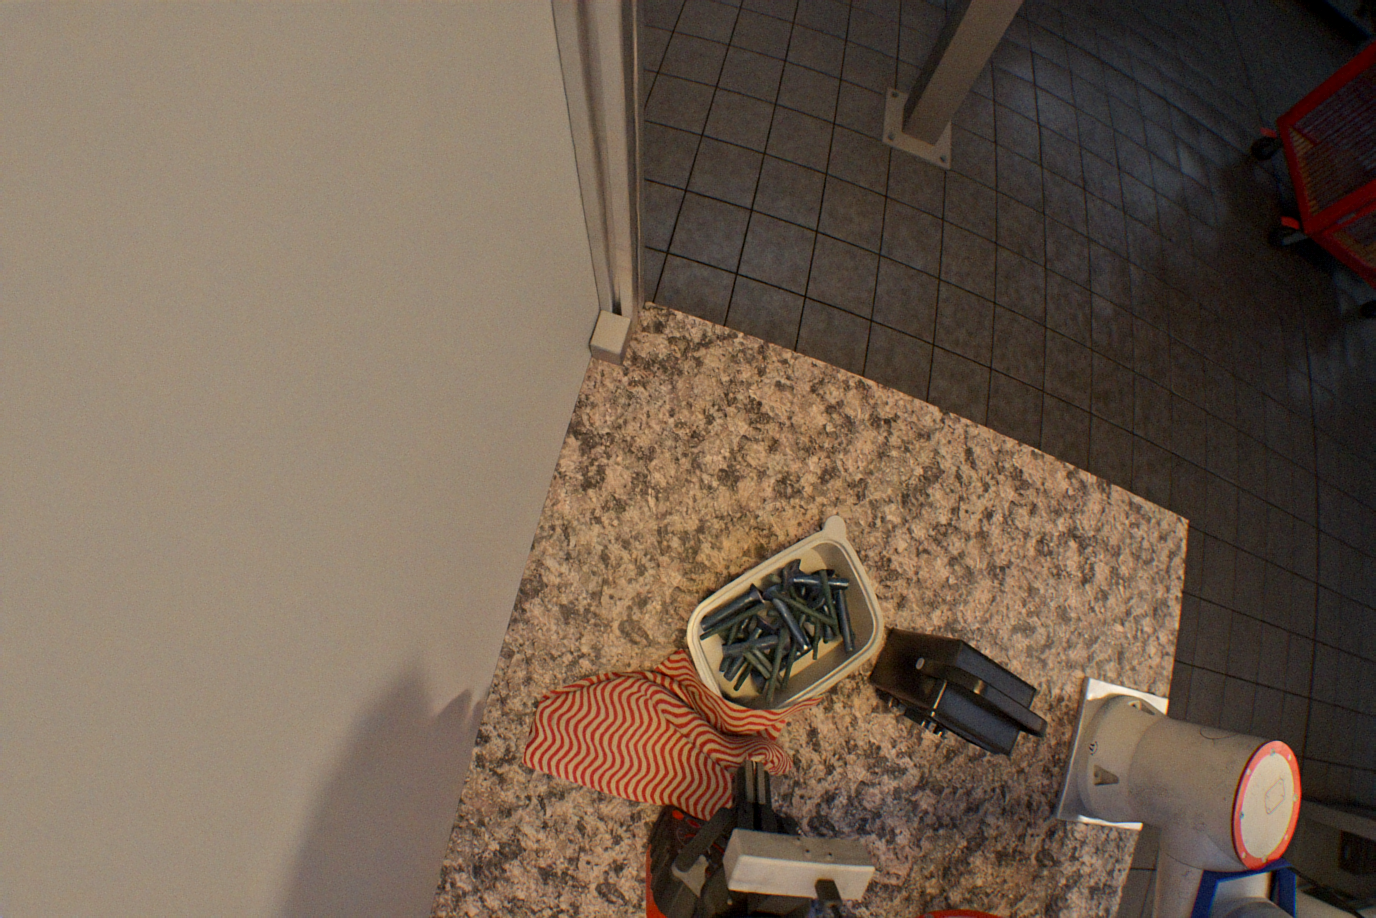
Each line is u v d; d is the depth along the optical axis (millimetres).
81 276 78
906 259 1428
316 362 167
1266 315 1425
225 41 92
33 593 78
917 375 1363
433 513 302
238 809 163
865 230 1444
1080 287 1423
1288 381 1374
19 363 69
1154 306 1417
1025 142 1527
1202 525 1277
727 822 362
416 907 441
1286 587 1228
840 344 1378
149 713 116
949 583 568
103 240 80
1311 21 1873
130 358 95
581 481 592
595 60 285
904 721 541
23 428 72
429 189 204
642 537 581
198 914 140
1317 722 1131
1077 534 576
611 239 469
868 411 606
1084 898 487
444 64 181
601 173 386
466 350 289
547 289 396
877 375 1363
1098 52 1647
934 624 560
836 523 519
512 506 466
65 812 87
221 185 107
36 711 80
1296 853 917
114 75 70
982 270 1426
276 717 183
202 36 86
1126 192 1504
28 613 77
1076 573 567
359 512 221
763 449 598
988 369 1368
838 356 1372
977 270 1425
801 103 1531
